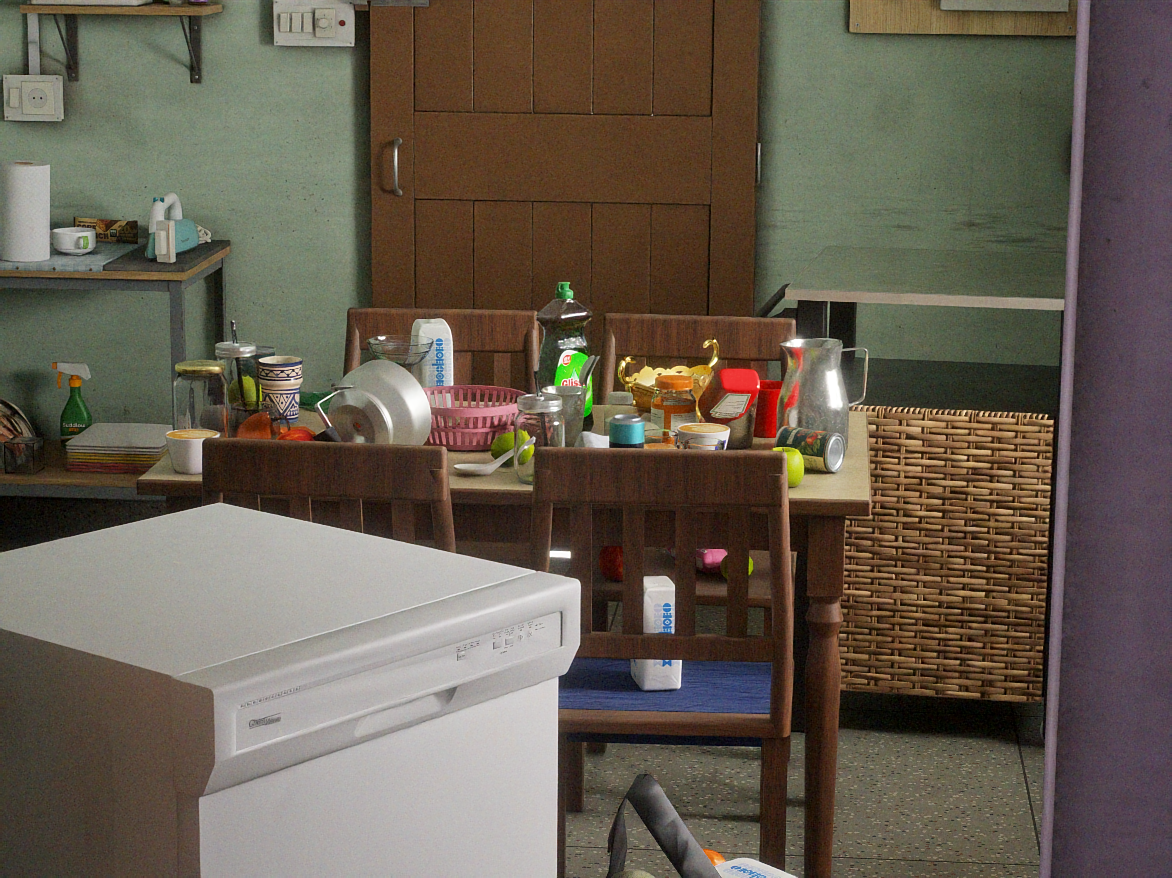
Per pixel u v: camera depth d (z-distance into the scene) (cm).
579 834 503.1
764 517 446.2
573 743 511.5
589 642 422.2
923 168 684.8
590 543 416.6
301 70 694.4
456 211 694.1
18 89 698.2
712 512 446.9
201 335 710.8
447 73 687.3
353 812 315.7
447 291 698.5
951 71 679.4
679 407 470.1
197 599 326.6
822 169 687.2
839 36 680.2
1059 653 231.3
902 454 548.7
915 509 550.2
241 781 299.1
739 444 476.2
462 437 471.1
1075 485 227.0
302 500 417.4
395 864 322.7
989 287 547.6
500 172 690.2
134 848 304.3
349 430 458.6
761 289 694.7
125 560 344.7
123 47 697.5
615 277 693.8
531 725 339.1
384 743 318.2
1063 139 680.1
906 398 559.7
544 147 687.9
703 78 681.6
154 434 691.2
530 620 331.7
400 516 416.0
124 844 305.3
